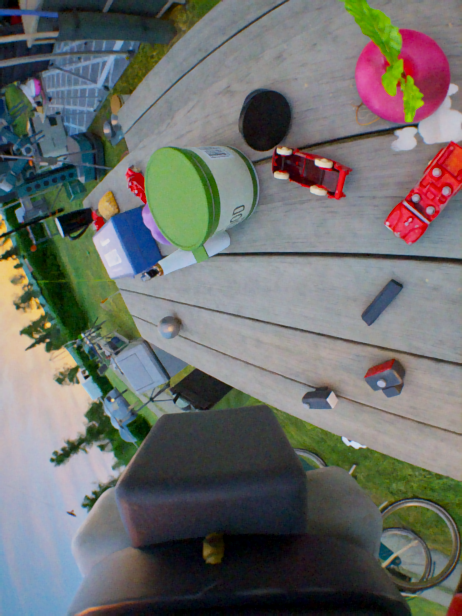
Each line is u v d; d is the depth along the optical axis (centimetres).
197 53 56.5
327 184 24.6
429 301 26.8
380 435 43.6
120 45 114.1
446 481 119.9
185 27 90.5
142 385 181.5
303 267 38.2
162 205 35.3
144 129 90.0
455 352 26.8
